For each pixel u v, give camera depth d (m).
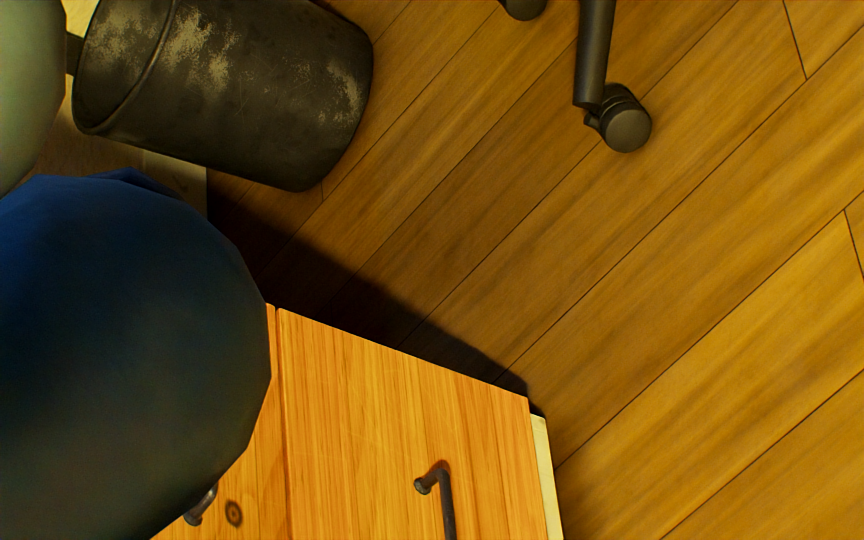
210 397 0.084
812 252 1.971
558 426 2.216
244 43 2.710
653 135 2.246
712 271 2.087
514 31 2.556
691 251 2.126
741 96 2.140
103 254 0.083
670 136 2.220
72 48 3.025
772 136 2.077
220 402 0.085
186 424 0.084
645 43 2.315
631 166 2.261
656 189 2.210
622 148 2.245
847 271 1.921
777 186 2.046
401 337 2.540
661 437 2.068
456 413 2.080
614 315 2.199
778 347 1.967
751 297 2.024
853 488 1.822
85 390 0.082
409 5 2.804
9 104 0.072
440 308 2.488
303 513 1.888
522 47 2.528
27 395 0.082
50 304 0.082
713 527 1.959
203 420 0.084
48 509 0.083
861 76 1.993
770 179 2.058
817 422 1.889
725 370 2.020
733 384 2.004
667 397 2.081
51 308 0.082
